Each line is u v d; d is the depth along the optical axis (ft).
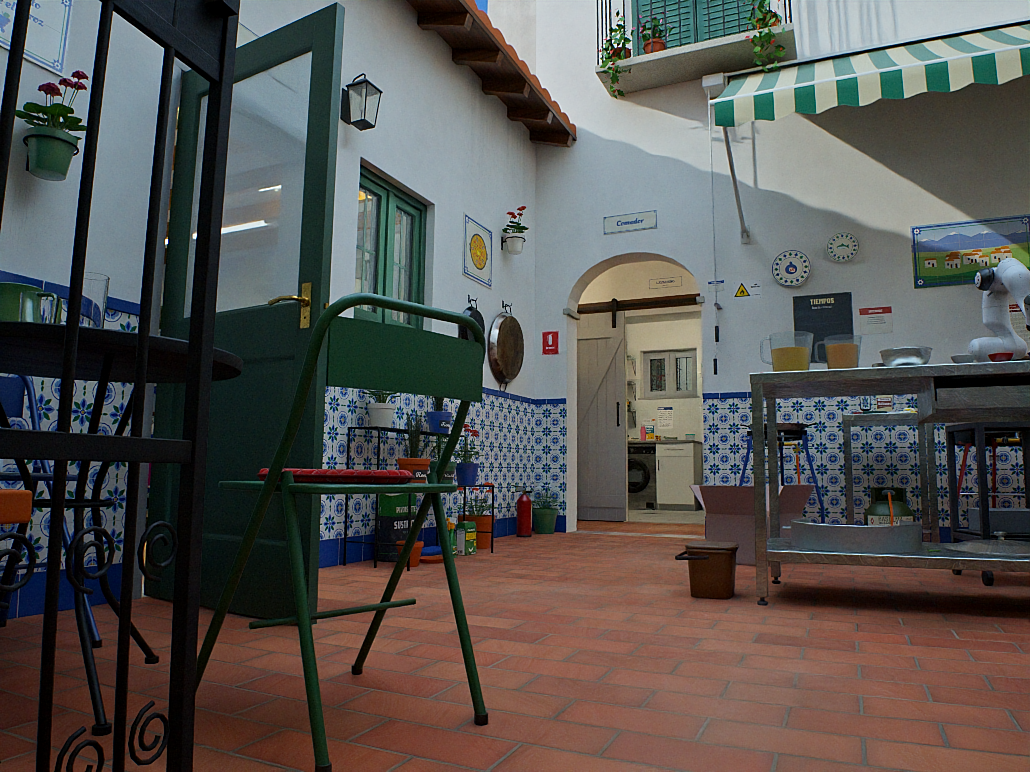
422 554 13.168
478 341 4.779
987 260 15.453
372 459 12.848
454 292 15.916
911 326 15.986
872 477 15.941
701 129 18.602
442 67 15.835
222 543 7.870
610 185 19.504
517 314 18.957
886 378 8.277
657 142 19.075
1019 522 10.052
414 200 14.929
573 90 20.326
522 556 13.444
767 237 17.575
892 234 16.371
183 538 2.769
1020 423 10.018
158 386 8.814
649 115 19.261
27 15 2.137
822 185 17.159
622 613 8.056
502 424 17.770
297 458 7.403
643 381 33.856
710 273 18.072
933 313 15.824
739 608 8.364
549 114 18.415
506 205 18.622
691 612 8.124
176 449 2.726
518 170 19.430
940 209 15.995
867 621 7.576
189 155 9.044
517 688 5.212
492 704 4.841
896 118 16.607
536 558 13.155
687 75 18.620
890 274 16.295
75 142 7.382
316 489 3.992
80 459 2.307
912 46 16.059
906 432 15.755
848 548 8.422
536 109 18.554
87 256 8.073
